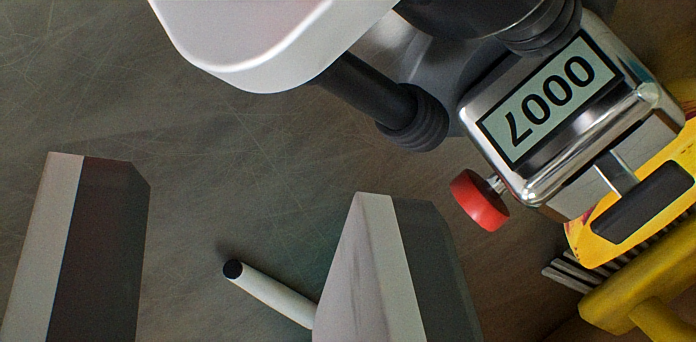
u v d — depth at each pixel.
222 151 0.317
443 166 0.393
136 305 0.076
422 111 0.287
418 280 0.083
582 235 0.415
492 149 0.317
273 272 0.392
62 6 0.243
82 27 0.251
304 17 0.196
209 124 0.304
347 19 0.200
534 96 0.311
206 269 0.367
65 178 0.084
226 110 0.303
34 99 0.262
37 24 0.243
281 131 0.324
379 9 0.203
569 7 0.274
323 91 0.319
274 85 0.210
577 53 0.307
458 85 0.327
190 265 0.359
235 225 0.354
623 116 0.297
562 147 0.303
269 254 0.380
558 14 0.271
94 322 0.071
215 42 0.207
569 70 0.307
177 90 0.286
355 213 0.093
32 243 0.076
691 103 0.382
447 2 0.226
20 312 0.070
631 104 0.296
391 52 0.320
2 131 0.265
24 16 0.240
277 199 0.354
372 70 0.268
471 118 0.323
